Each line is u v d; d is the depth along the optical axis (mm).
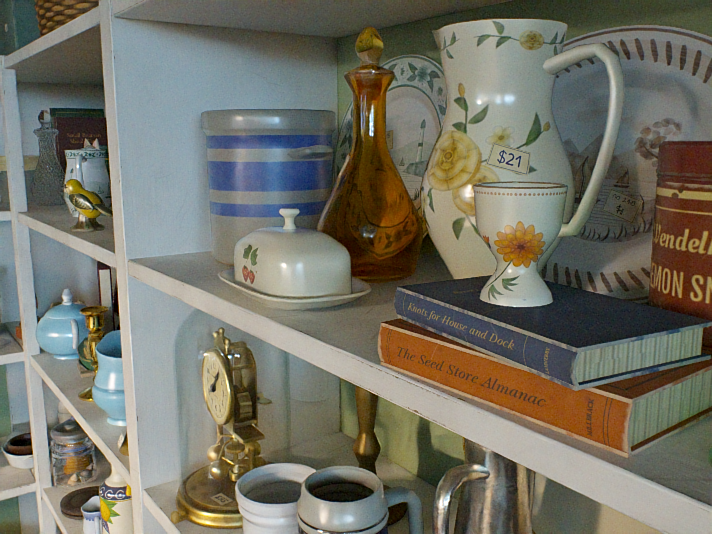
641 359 320
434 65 749
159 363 830
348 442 966
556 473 311
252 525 626
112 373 1006
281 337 509
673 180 380
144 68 771
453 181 489
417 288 414
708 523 255
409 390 391
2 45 1388
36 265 1635
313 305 532
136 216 789
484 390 351
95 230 1031
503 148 477
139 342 812
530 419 332
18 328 1473
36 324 1363
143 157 785
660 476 277
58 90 1609
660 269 395
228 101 834
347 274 559
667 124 540
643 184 552
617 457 294
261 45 848
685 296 377
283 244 548
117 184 783
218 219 744
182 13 726
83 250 946
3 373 1644
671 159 380
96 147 1394
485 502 545
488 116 484
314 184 736
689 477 276
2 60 1266
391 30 818
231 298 592
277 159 710
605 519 615
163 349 830
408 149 789
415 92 781
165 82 787
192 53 800
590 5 600
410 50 795
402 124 801
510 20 464
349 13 731
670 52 528
